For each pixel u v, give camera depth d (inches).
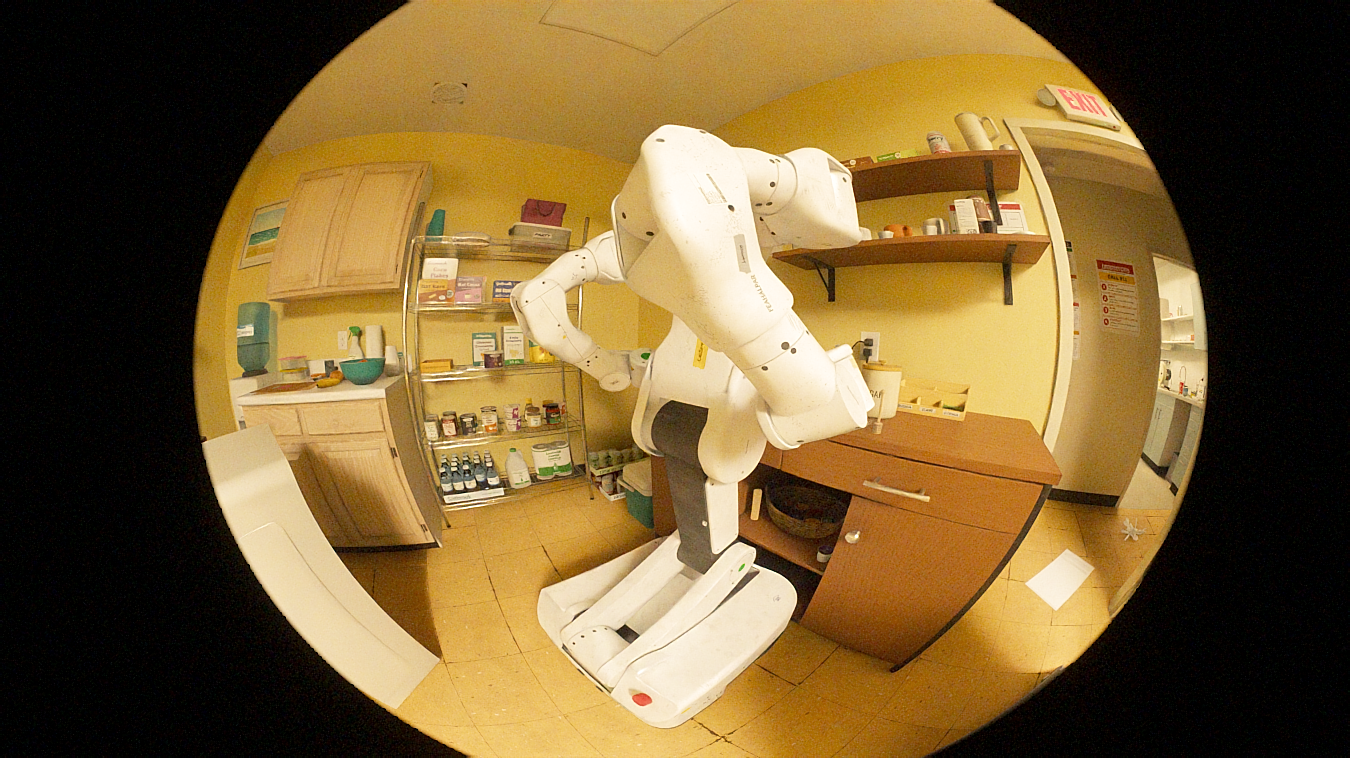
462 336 53.75
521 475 55.03
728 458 18.17
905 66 20.45
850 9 11.12
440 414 51.32
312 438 18.21
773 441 11.79
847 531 22.38
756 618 19.92
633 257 10.84
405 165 28.02
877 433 22.70
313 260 20.02
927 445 19.04
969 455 15.94
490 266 55.53
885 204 33.14
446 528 40.46
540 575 35.58
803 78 33.34
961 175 20.92
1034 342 20.95
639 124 53.00
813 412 10.54
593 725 8.42
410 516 29.11
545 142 55.13
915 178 25.28
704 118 51.20
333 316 31.22
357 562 18.55
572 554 42.99
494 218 53.46
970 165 18.25
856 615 19.86
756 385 10.87
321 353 29.67
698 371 20.12
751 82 36.88
